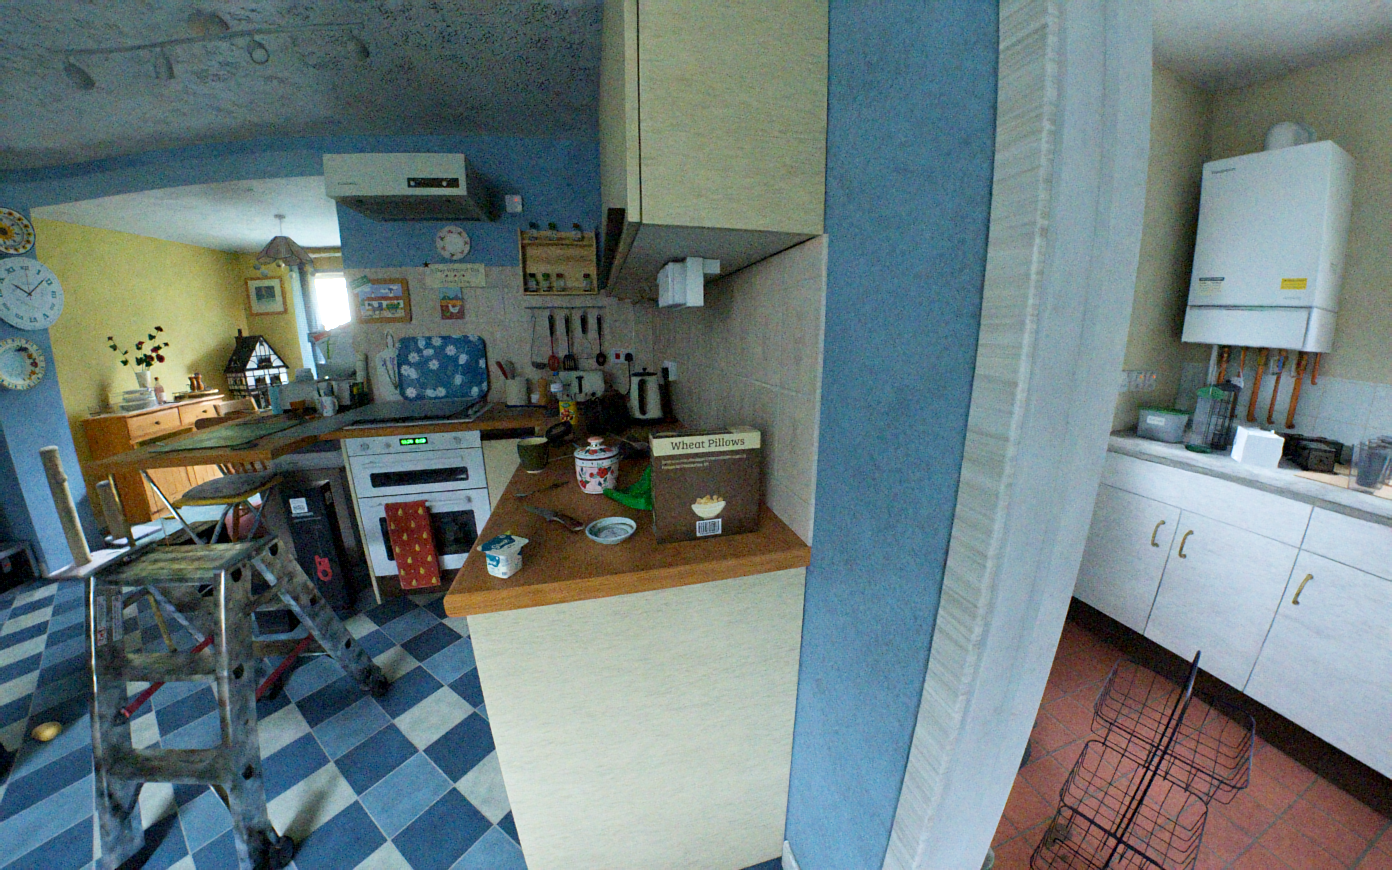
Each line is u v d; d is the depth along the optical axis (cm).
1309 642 99.4
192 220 284.8
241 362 389.5
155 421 280.5
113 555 218.3
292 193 264.5
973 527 40.0
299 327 440.6
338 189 162.2
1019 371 34.3
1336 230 107.6
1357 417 115.4
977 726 43.4
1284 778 97.8
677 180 57.1
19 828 79.7
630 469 120.3
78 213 216.3
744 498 79.3
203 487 168.2
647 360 262.0
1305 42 100.9
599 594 67.2
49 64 97.0
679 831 86.2
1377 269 105.9
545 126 206.6
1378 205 102.8
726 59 54.9
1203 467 126.6
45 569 189.1
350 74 146.2
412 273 217.9
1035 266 32.2
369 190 165.5
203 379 370.4
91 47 94.5
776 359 84.0
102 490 228.6
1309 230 108.5
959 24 36.8
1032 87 30.0
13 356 173.9
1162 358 165.5
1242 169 123.5
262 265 423.1
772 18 55.0
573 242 228.1
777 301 81.6
